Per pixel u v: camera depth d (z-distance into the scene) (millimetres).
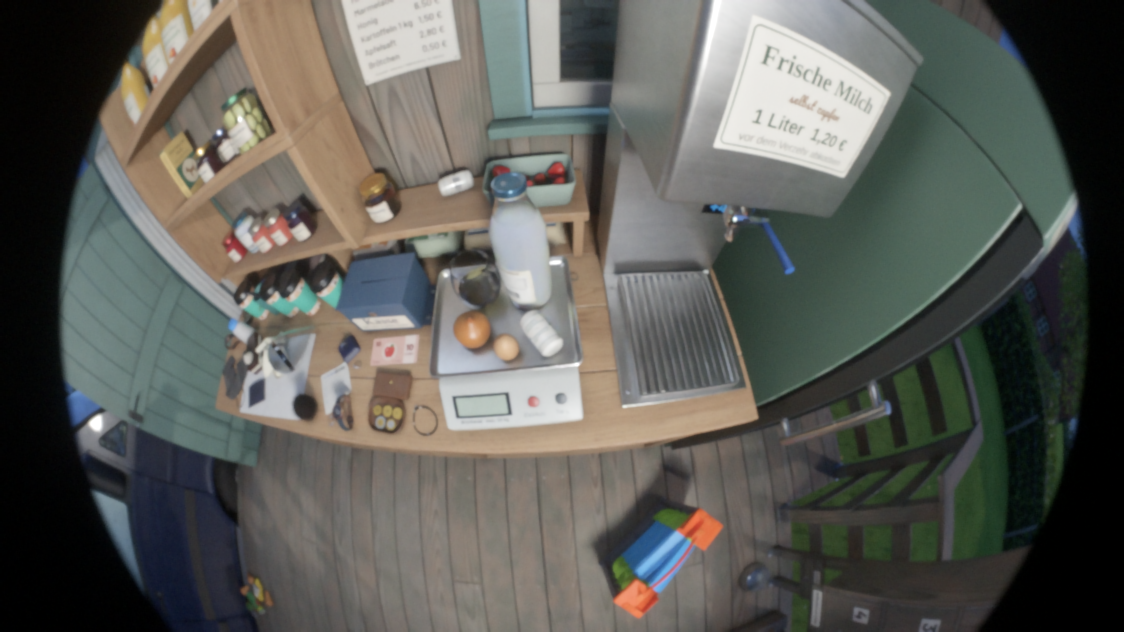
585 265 714
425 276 647
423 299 632
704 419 533
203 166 236
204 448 633
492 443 508
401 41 342
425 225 576
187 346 638
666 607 894
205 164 239
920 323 202
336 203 454
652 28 204
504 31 369
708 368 556
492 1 311
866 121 165
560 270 597
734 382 539
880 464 835
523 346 515
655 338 611
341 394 533
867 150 196
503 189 342
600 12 1734
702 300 660
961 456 282
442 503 1150
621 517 1150
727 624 791
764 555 981
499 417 492
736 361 587
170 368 491
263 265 550
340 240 565
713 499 1171
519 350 511
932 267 177
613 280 686
